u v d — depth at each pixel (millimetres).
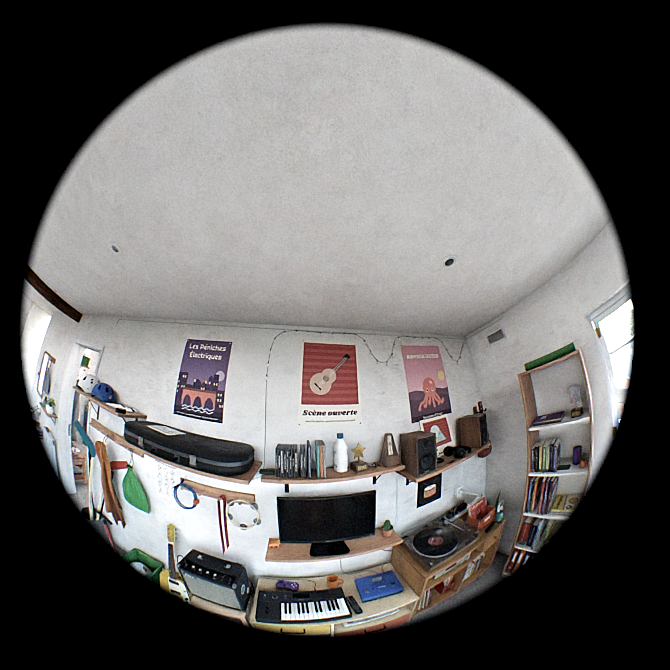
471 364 1325
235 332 1099
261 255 620
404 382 1140
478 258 572
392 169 325
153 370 835
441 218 443
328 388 1041
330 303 954
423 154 264
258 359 1048
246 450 642
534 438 464
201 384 893
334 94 148
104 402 469
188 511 467
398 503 721
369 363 1165
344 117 204
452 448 821
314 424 925
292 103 165
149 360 854
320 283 797
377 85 115
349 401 1023
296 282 785
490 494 648
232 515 548
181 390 839
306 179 365
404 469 769
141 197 256
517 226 357
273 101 153
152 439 430
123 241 363
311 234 547
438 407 1082
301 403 971
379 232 534
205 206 385
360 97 151
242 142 238
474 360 1322
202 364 951
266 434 850
